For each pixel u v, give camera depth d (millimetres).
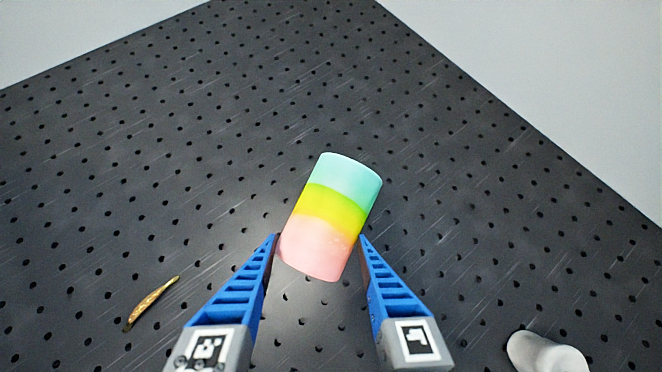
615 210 446
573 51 387
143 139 485
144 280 389
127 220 424
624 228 434
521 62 458
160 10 596
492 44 481
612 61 358
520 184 463
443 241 420
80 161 465
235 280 130
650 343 368
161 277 391
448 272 401
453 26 524
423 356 102
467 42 520
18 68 517
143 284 387
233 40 592
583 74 394
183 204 437
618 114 389
